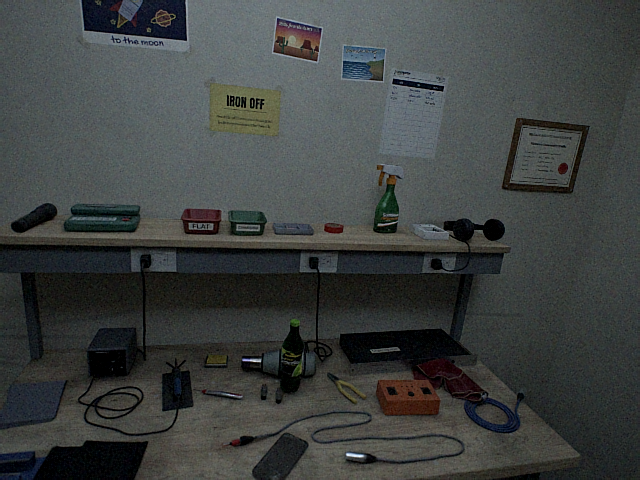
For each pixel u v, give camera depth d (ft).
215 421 3.451
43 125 3.732
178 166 4.102
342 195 4.591
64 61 3.629
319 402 3.815
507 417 3.848
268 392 3.890
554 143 5.006
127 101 3.832
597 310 5.408
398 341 4.813
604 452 5.266
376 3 4.090
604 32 4.757
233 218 4.130
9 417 3.258
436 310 5.347
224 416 3.520
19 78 3.588
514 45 4.550
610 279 5.237
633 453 4.899
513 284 5.518
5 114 3.641
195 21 3.773
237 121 4.106
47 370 3.914
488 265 4.393
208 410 3.575
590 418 5.474
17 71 3.571
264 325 4.833
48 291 4.159
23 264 3.322
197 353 4.430
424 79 4.423
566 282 5.725
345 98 4.289
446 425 3.663
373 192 4.667
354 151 4.476
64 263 3.392
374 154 4.539
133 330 4.166
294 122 4.240
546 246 5.462
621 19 4.759
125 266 3.514
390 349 4.612
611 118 5.118
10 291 4.076
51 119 3.733
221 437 3.283
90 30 3.605
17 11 3.451
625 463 4.993
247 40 3.918
